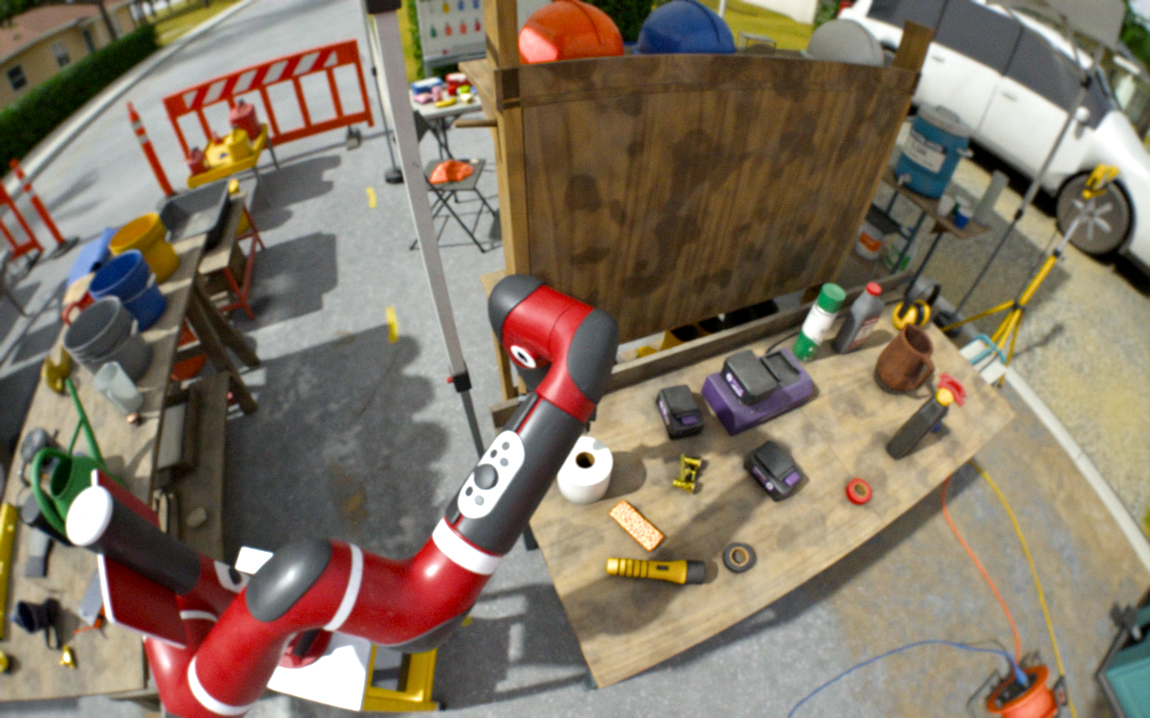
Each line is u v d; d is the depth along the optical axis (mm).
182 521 1439
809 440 1083
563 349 547
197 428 1710
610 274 1202
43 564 797
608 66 791
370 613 448
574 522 960
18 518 876
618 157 953
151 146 3239
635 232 1128
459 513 518
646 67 817
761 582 864
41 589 762
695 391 1182
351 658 831
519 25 3924
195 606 572
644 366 1163
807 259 1504
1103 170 1101
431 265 849
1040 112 2787
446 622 499
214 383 1877
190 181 2941
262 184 3282
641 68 816
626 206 1059
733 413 1055
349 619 435
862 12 4144
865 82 1013
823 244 1477
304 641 804
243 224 3170
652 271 1254
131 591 430
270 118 3727
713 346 1227
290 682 780
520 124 820
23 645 649
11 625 670
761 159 1098
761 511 967
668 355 1170
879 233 2487
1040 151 2934
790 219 1314
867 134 1161
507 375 1869
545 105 809
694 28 858
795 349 1243
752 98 950
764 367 1056
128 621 392
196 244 1759
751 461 1002
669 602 847
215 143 3392
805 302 1842
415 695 1209
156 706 1140
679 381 1203
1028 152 3057
